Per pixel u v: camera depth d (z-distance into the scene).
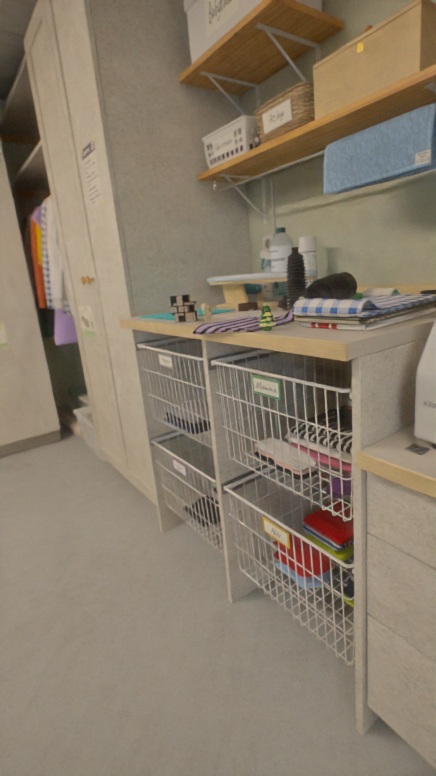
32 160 2.218
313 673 1.047
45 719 0.992
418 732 0.777
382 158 0.954
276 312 1.211
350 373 1.455
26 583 1.459
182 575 1.431
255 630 1.187
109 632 1.223
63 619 1.286
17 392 2.528
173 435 1.621
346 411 1.088
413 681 0.759
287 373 1.275
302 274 1.037
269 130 1.235
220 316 1.236
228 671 1.072
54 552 1.616
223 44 1.217
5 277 2.394
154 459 1.602
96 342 1.894
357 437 0.725
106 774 0.870
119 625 1.245
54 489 2.123
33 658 1.159
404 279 1.214
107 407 1.978
